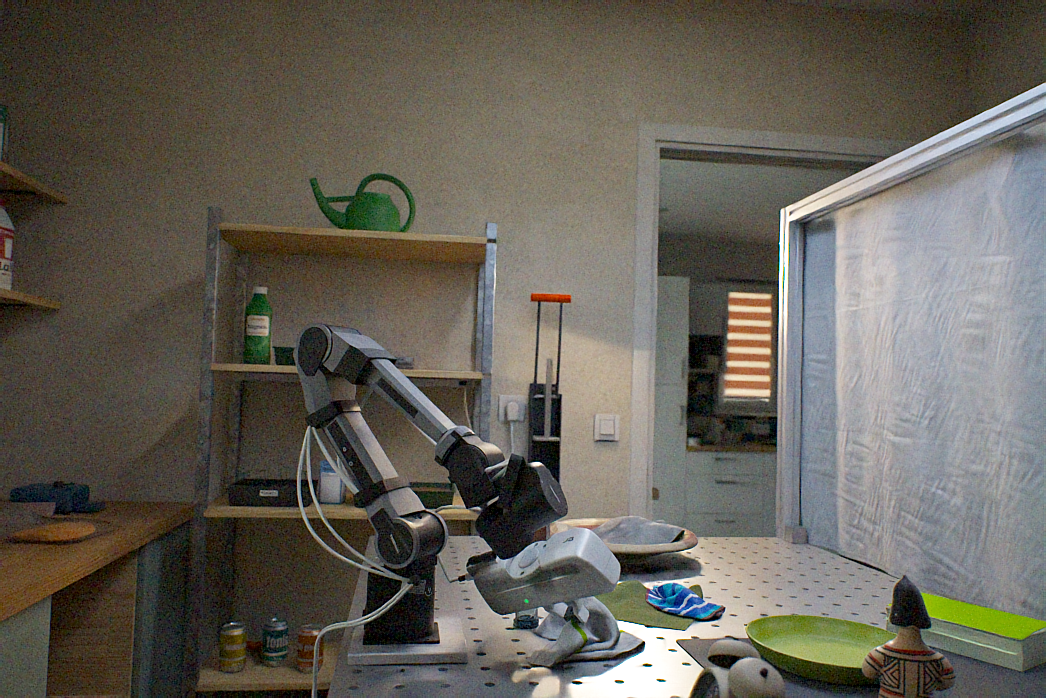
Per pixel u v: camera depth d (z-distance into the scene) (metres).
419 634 0.977
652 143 2.479
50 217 2.263
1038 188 1.200
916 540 1.434
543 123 2.451
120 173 2.291
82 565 1.516
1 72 2.263
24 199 2.231
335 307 2.350
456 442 0.965
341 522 2.326
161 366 2.283
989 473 1.283
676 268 6.416
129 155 2.296
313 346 1.037
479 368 2.363
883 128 2.589
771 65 2.551
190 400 2.288
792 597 1.319
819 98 2.566
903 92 2.603
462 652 0.943
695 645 1.032
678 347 5.770
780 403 1.882
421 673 0.905
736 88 2.533
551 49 2.464
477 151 2.422
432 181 2.401
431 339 2.380
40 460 2.232
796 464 1.854
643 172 2.471
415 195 2.393
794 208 1.848
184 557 2.226
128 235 2.287
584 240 2.451
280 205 2.343
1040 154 1.200
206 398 1.969
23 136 2.263
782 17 2.562
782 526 1.848
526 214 2.432
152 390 2.277
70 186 2.273
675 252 6.421
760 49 2.548
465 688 0.864
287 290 2.335
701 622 1.147
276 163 2.347
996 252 1.276
